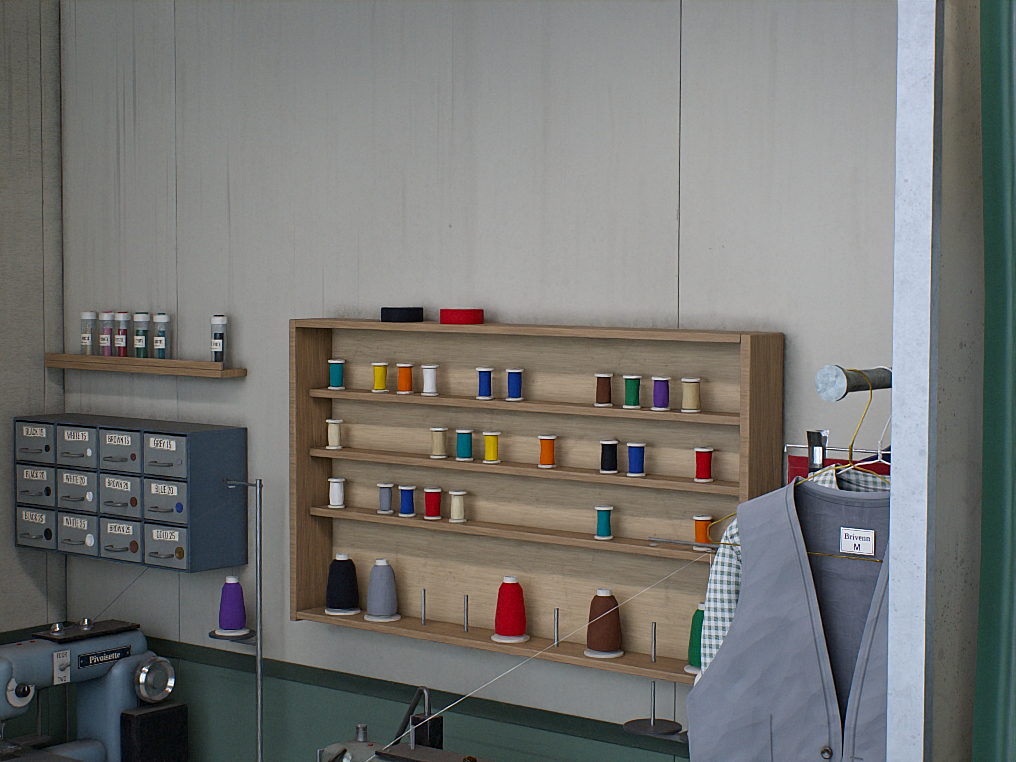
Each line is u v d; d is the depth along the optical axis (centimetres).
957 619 187.9
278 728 390.5
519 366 346.2
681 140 324.3
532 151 343.8
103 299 417.8
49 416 416.1
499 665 354.0
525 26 343.5
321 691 382.5
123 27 409.7
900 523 183.6
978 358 188.9
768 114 313.7
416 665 366.6
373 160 367.4
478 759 318.9
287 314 383.5
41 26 418.9
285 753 389.5
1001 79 180.8
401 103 362.4
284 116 381.5
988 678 184.2
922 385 181.6
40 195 420.4
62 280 426.1
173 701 397.3
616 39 331.5
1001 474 183.1
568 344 339.2
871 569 242.2
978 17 185.9
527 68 343.7
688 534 325.5
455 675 360.7
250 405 391.2
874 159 302.3
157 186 405.4
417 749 325.2
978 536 190.5
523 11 343.6
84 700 396.7
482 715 356.7
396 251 364.9
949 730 187.5
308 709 384.9
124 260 413.0
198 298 399.2
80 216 421.2
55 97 422.4
